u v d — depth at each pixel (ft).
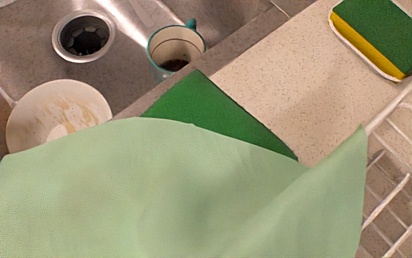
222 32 2.147
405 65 1.477
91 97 2.037
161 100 1.451
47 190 1.344
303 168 1.402
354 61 1.622
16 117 1.944
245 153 1.386
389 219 1.373
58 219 1.316
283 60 1.605
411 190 1.419
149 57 1.945
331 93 1.558
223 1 1.971
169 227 1.167
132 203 1.322
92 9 2.423
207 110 1.451
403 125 1.520
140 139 1.397
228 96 1.510
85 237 1.299
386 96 1.566
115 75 2.254
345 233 1.051
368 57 1.580
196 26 2.173
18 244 1.274
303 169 1.399
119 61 2.290
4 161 1.451
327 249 1.043
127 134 1.398
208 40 2.310
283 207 0.994
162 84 1.528
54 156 1.398
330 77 1.586
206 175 1.359
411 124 1.524
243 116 1.466
